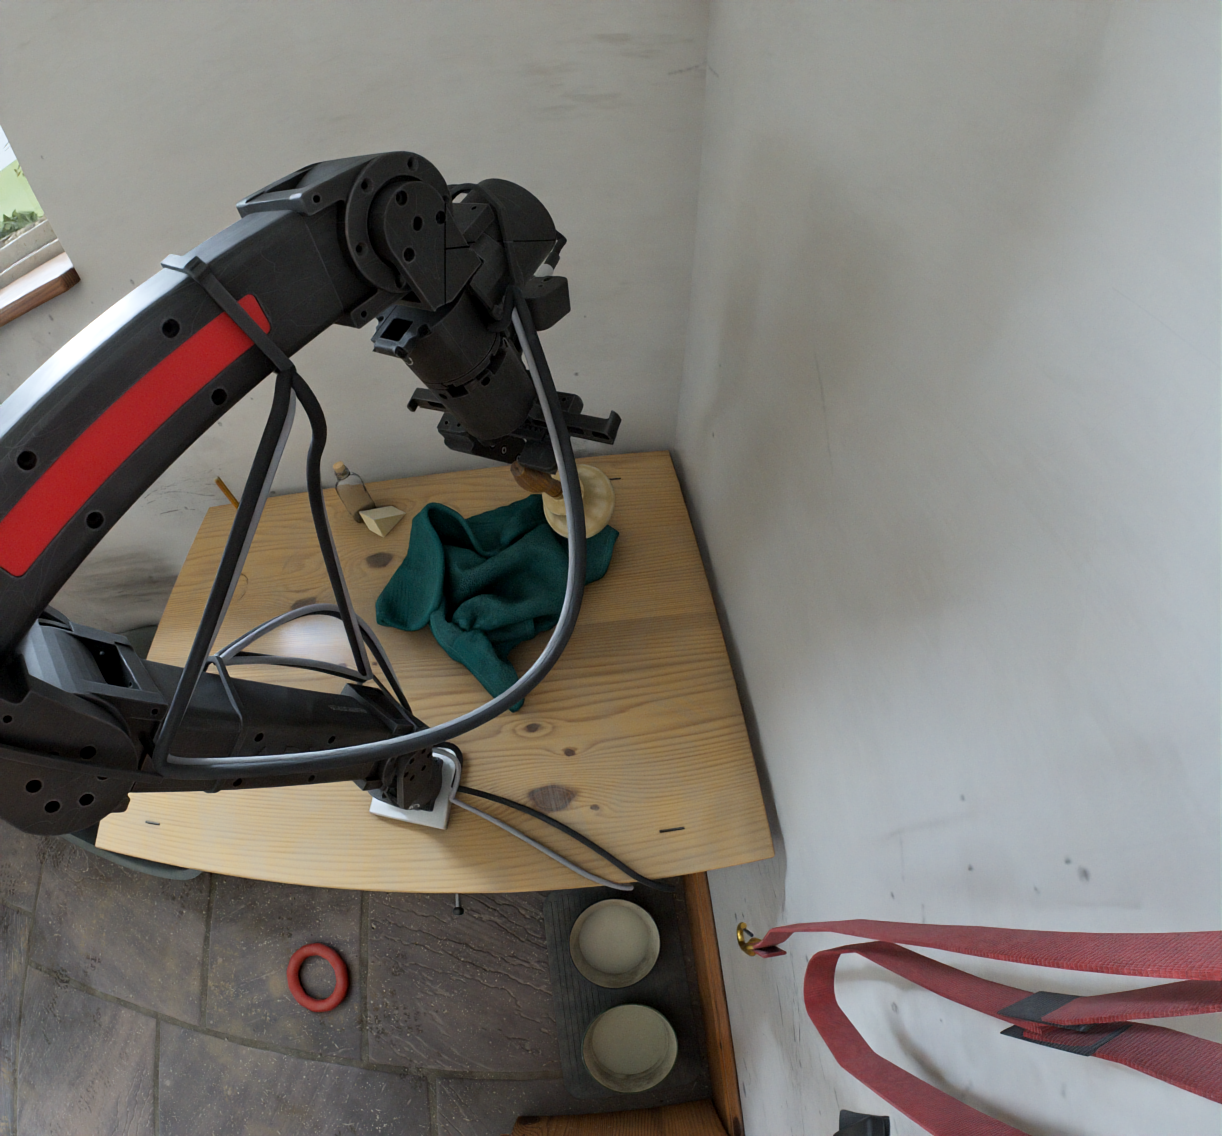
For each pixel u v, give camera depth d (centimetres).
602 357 61.6
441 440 70.0
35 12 16.3
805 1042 31.1
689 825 41.2
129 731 14.0
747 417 43.3
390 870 39.2
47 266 49.1
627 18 30.9
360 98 34.0
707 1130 47.8
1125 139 6.9
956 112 12.6
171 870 74.3
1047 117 9.0
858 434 25.8
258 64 29.0
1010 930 8.5
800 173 25.6
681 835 40.7
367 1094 58.8
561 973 76.0
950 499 18.8
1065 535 12.6
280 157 36.7
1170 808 7.8
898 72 14.6
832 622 31.1
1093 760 11.0
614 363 62.5
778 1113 34.3
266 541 65.6
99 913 74.1
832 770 31.3
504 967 77.1
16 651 11.4
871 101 17.1
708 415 55.3
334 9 26.9
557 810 42.8
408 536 64.6
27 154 26.3
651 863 39.3
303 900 83.9
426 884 38.5
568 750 46.5
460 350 24.1
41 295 36.9
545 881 38.7
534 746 46.9
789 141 25.7
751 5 23.8
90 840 74.1
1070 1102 7.1
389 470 73.4
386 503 68.8
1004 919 13.7
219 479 60.9
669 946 78.2
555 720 48.5
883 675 25.1
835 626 30.7
